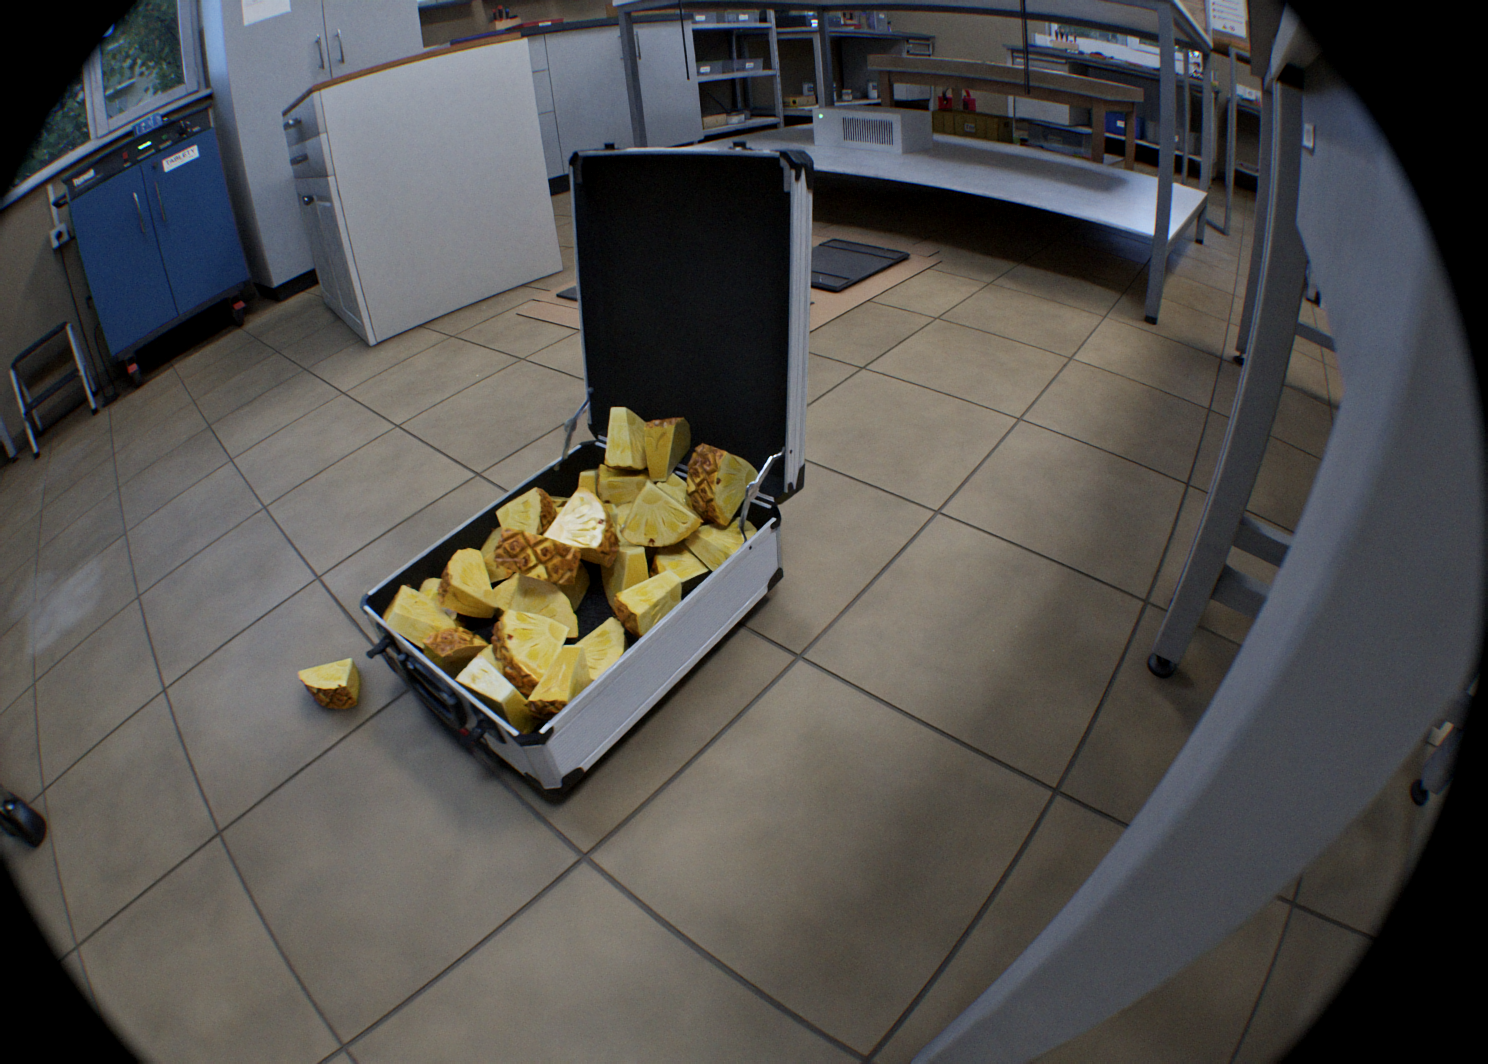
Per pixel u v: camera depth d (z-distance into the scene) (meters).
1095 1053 0.400
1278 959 0.400
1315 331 1.126
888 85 2.877
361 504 1.156
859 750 0.704
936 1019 0.467
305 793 0.693
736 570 0.777
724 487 0.808
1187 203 1.785
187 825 0.641
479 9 2.804
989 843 0.597
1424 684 0.062
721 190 0.715
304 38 1.932
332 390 1.585
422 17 2.607
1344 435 0.079
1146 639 0.760
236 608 0.963
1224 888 0.111
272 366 1.829
